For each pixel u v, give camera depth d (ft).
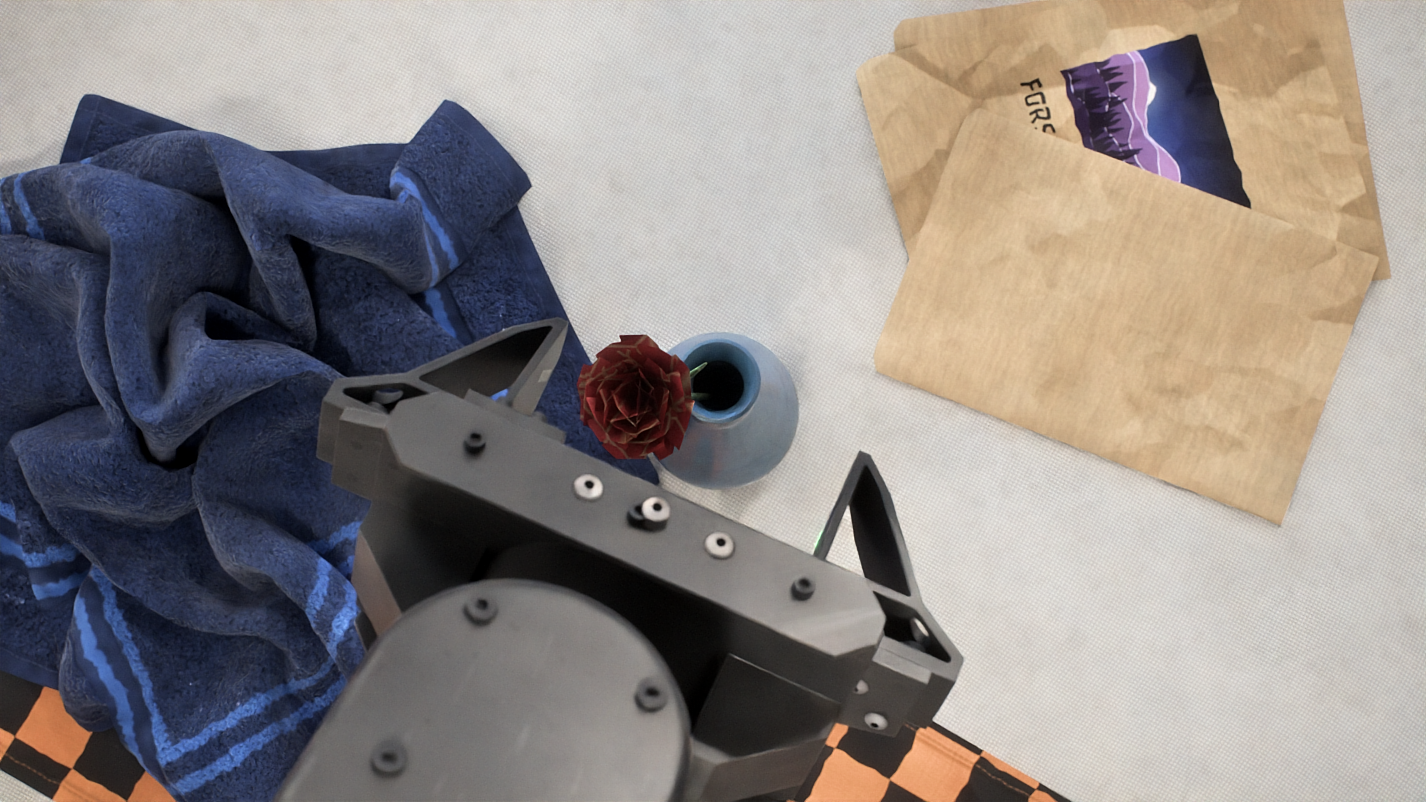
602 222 3.407
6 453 3.255
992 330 3.366
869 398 3.369
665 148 3.418
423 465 1.530
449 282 3.387
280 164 3.233
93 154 3.419
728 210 3.405
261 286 3.323
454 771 1.255
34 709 3.336
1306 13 3.415
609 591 1.565
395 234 3.205
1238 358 3.361
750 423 3.079
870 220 3.399
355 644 3.184
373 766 1.245
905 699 1.660
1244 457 3.344
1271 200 3.384
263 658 3.277
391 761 1.248
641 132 3.421
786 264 3.394
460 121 3.354
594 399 2.666
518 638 1.308
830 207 3.403
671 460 3.194
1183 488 3.345
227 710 3.248
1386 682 3.307
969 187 3.388
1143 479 3.347
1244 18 3.416
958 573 3.337
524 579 1.579
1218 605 3.324
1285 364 3.359
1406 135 3.399
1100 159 3.389
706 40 3.436
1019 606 3.330
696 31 3.438
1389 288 3.373
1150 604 3.326
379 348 3.310
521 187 3.383
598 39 3.439
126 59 3.448
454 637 1.300
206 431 3.355
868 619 1.534
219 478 3.247
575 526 1.528
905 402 3.367
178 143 3.222
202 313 3.230
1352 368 3.361
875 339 3.379
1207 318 3.365
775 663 1.605
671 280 3.394
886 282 3.388
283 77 3.441
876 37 3.431
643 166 3.415
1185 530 3.338
